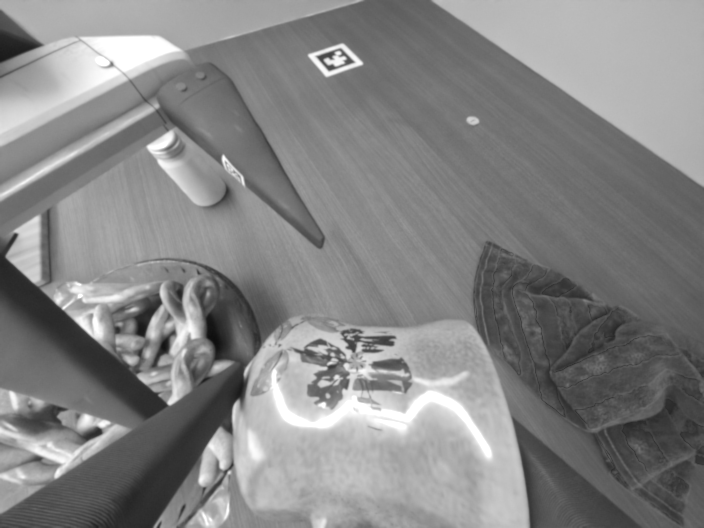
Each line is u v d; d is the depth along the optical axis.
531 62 0.488
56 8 0.402
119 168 0.387
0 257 0.088
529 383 0.250
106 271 0.314
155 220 0.346
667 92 0.356
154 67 0.099
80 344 0.081
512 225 0.340
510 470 0.054
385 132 0.418
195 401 0.063
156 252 0.325
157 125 0.111
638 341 0.209
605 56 0.395
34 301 0.082
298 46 0.530
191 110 0.101
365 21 0.574
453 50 0.522
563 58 0.442
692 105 0.342
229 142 0.102
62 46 0.091
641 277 0.308
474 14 0.542
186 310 0.233
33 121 0.082
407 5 0.605
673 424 0.207
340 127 0.424
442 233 0.335
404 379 0.074
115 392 0.076
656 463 0.200
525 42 0.482
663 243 0.328
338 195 0.363
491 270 0.298
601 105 0.426
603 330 0.244
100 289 0.233
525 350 0.261
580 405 0.219
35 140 0.085
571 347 0.247
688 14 0.313
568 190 0.365
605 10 0.373
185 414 0.059
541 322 0.266
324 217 0.347
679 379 0.201
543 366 0.255
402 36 0.545
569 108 0.442
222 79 0.108
